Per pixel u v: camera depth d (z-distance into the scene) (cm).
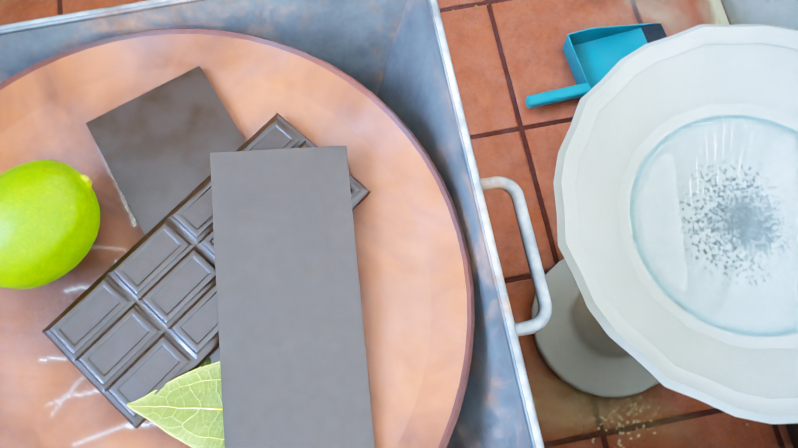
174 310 37.1
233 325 36.4
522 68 144.4
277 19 44.6
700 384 64.5
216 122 41.4
